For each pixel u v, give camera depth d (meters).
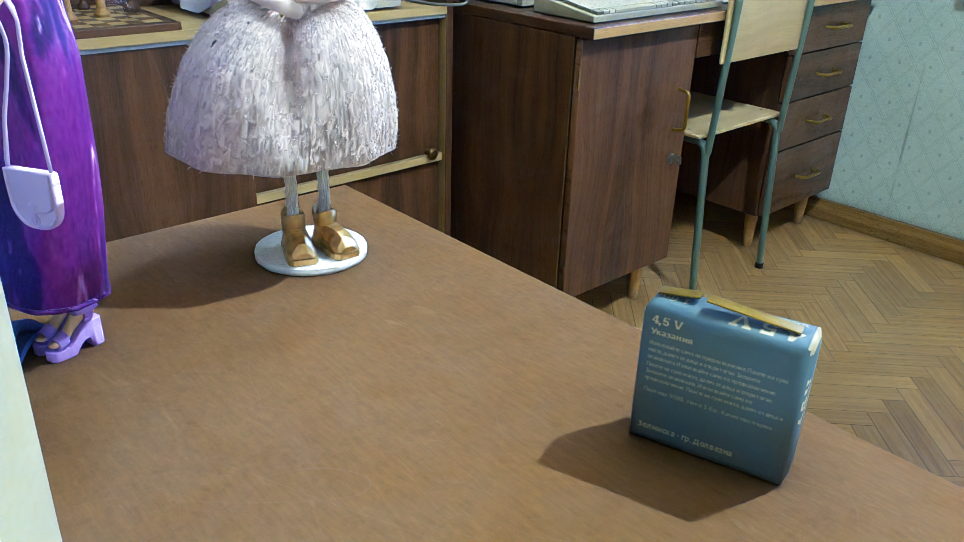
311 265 0.458
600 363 0.382
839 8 2.283
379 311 0.421
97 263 0.357
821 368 1.897
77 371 0.364
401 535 0.280
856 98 2.556
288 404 0.346
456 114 1.986
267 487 0.299
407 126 1.891
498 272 0.467
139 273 0.453
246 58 0.394
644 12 1.730
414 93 1.872
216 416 0.337
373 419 0.338
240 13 0.401
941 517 0.296
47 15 0.307
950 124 2.376
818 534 0.286
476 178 1.994
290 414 0.340
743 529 0.287
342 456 0.316
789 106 2.285
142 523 0.282
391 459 0.316
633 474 0.312
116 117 1.437
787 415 0.293
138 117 1.462
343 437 0.327
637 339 0.403
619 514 0.292
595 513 0.292
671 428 0.320
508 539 0.279
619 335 0.406
